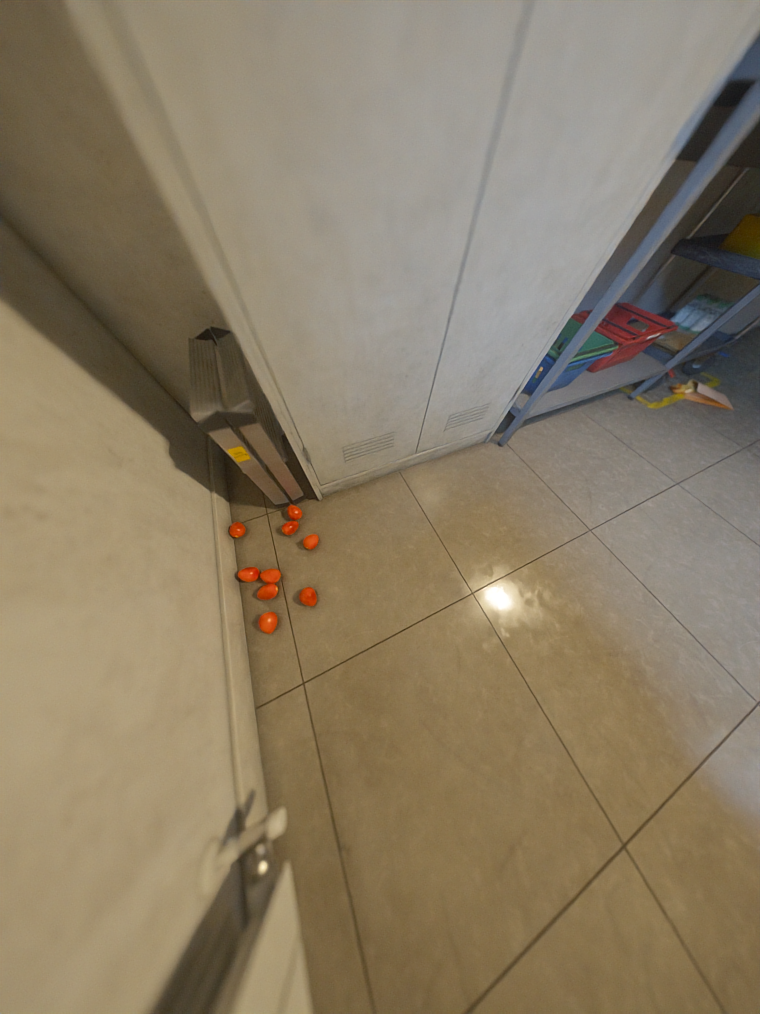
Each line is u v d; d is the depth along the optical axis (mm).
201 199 246
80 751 267
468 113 271
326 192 276
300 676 606
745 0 287
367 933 418
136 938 255
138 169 440
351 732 554
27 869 208
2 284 378
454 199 328
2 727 223
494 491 933
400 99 245
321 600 702
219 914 340
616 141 349
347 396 534
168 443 656
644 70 300
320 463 697
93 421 447
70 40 341
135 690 344
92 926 230
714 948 422
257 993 244
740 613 723
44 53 341
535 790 515
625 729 573
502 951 413
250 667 612
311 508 865
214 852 357
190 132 215
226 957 288
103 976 225
